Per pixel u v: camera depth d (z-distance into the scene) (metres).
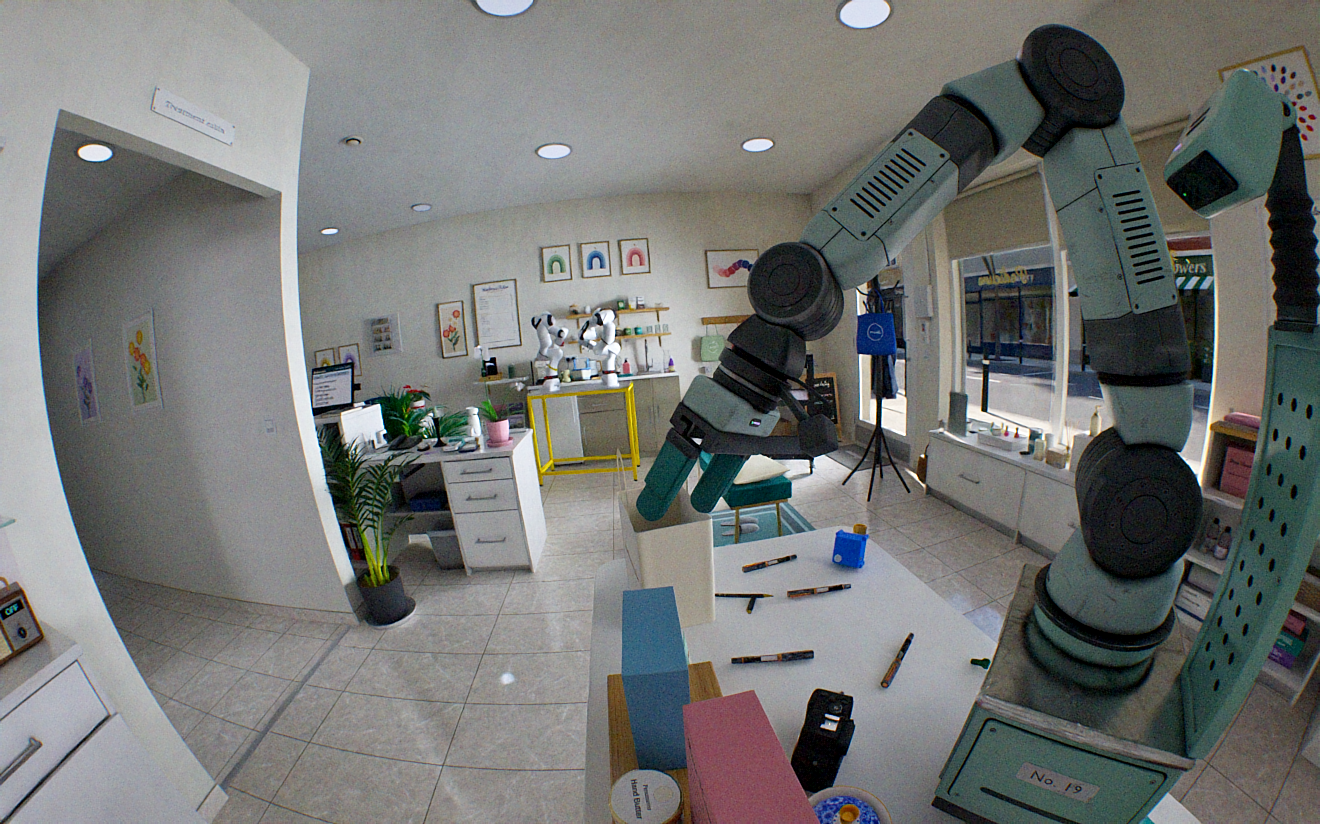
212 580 1.587
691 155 3.473
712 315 4.782
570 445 4.365
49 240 0.782
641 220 4.519
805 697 0.523
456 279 4.415
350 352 4.387
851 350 4.276
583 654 1.614
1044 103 0.193
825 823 0.264
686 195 4.515
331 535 1.670
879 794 0.336
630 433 3.736
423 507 2.493
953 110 0.231
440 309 4.440
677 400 4.403
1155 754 0.107
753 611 0.756
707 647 0.669
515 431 2.599
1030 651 0.258
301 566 1.637
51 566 0.310
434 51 1.551
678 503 0.910
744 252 4.680
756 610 0.758
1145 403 0.194
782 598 0.785
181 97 0.645
